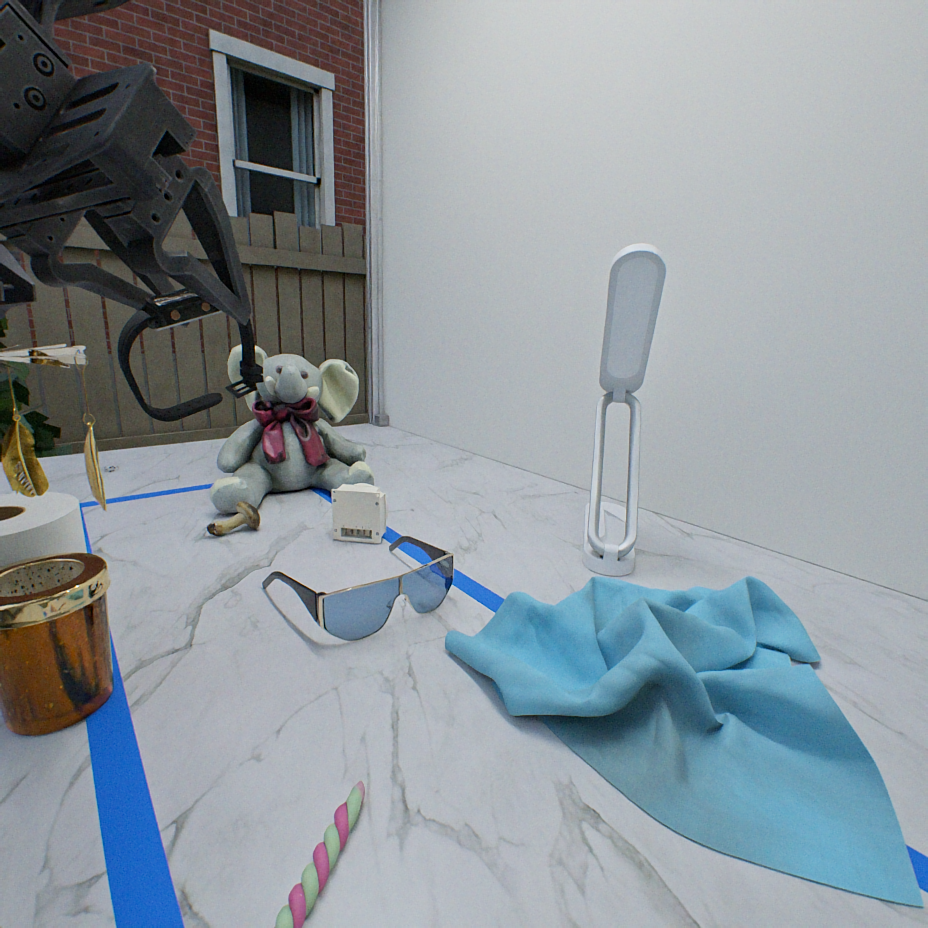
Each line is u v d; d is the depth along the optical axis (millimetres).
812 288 531
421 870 231
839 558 542
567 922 211
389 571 520
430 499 743
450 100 946
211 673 358
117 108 179
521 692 317
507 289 891
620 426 744
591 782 280
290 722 316
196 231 252
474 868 232
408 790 272
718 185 592
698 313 631
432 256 1051
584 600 388
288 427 739
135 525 612
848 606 474
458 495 765
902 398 484
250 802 261
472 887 224
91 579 302
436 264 1044
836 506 539
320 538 594
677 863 237
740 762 288
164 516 643
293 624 421
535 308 845
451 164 967
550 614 376
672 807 264
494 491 789
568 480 836
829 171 506
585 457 802
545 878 229
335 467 746
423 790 272
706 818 258
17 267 318
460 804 265
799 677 303
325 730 311
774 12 524
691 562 560
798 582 520
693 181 614
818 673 377
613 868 234
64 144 186
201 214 243
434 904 217
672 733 293
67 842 236
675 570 540
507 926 209
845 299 510
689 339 645
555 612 376
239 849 237
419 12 985
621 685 299
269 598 460
